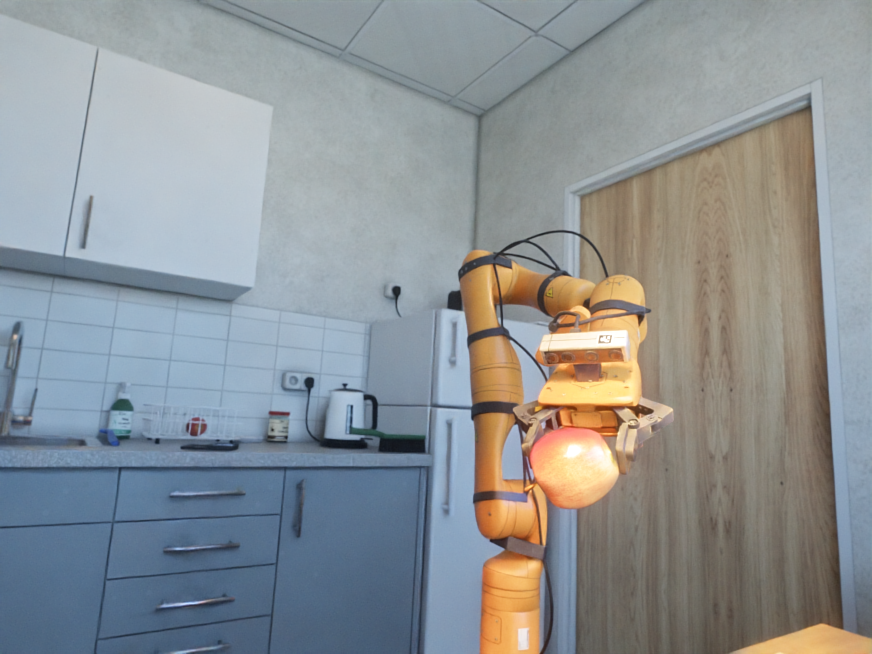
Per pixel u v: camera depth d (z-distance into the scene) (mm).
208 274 1910
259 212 2030
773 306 1700
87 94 1771
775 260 1713
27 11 1997
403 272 2730
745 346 1756
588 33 2407
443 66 2685
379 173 2717
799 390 1609
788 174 1714
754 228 1781
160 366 2099
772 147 1766
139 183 1824
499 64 2644
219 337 2225
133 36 2180
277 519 1703
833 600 1474
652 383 2020
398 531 1917
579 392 587
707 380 1846
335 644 1758
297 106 2522
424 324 2186
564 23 2355
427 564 1956
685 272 1967
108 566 1457
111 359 2015
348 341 2524
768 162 1771
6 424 1762
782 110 1725
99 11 2124
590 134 2365
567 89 2523
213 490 1614
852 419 1442
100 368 1994
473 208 3012
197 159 1932
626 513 2041
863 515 1396
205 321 2203
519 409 629
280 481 1720
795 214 1681
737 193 1844
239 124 2025
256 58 2441
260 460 1655
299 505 1705
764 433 1674
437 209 2882
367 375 2557
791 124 1726
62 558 1407
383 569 1873
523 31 2417
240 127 2025
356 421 2103
